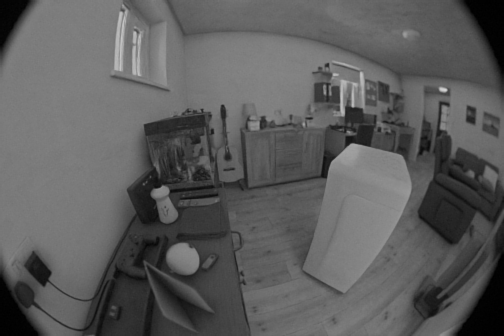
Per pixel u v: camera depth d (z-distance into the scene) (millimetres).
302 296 721
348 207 559
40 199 108
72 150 234
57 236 133
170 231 437
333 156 2097
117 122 466
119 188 456
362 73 2168
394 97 2466
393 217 396
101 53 289
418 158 2562
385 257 783
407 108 2362
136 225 446
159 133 634
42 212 106
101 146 369
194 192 638
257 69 1912
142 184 451
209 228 428
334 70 2115
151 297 204
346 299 604
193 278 286
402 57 1356
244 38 1712
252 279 901
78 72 210
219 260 342
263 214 1603
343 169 560
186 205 550
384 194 425
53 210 143
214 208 521
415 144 2310
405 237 859
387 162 549
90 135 312
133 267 244
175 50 1232
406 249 740
